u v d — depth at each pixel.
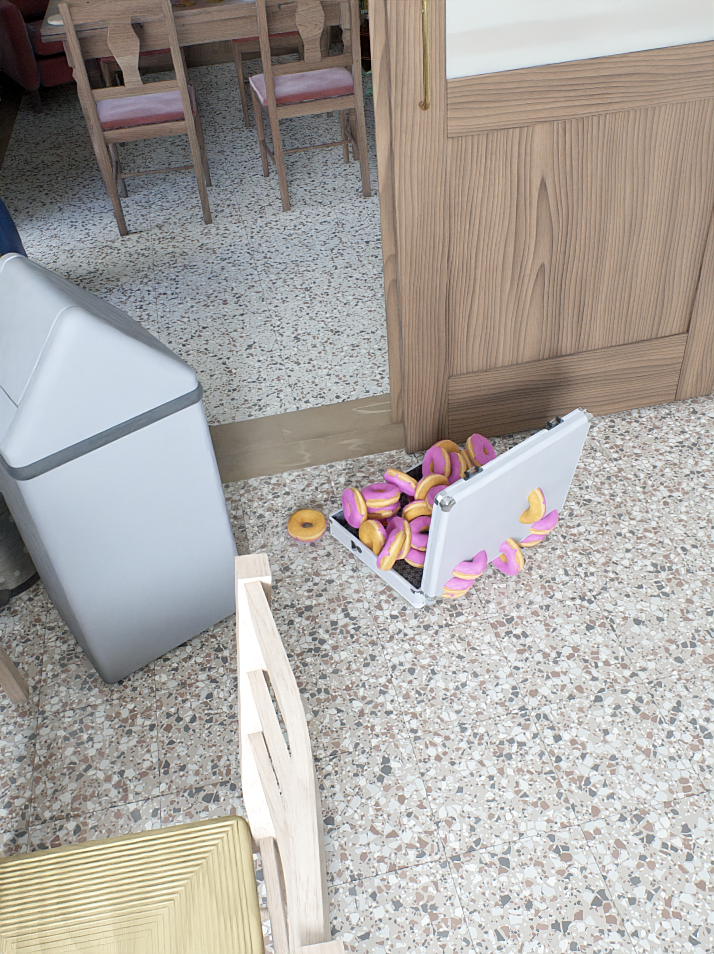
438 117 1.797
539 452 1.746
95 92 3.339
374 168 4.060
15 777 1.695
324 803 1.601
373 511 2.084
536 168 1.924
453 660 1.829
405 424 2.297
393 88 1.741
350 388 2.653
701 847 1.483
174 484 1.663
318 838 0.619
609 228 2.060
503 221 1.989
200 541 1.782
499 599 1.950
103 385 1.459
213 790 1.639
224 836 1.085
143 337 1.556
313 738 1.710
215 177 4.134
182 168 3.779
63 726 1.778
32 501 1.491
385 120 1.942
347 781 1.632
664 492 2.180
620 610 1.898
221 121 4.793
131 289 3.289
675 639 1.826
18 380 1.442
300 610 1.971
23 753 1.736
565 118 1.857
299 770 0.655
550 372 2.287
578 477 2.250
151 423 1.555
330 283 3.198
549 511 1.991
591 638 1.845
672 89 1.867
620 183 1.991
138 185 4.133
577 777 1.601
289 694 0.709
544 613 1.908
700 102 1.908
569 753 1.640
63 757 1.721
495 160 1.892
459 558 1.821
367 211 3.681
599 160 1.944
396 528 1.995
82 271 3.446
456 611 1.933
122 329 1.482
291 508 2.245
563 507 2.167
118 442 1.535
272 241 3.523
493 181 1.921
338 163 4.148
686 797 1.555
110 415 1.497
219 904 1.021
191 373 1.568
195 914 1.015
